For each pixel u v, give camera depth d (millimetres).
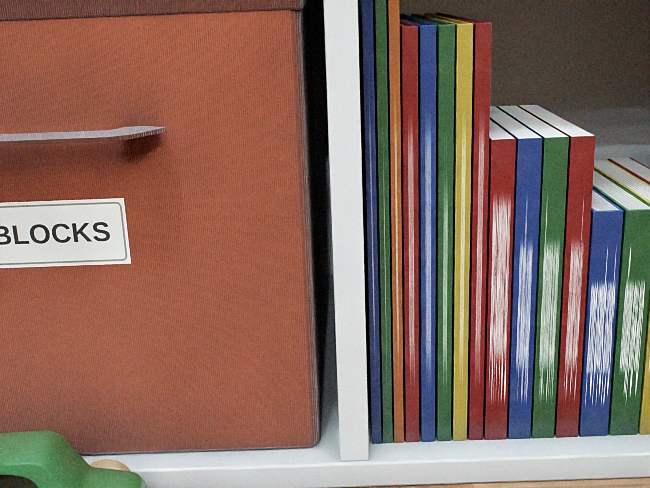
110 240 487
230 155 473
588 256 499
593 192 531
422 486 517
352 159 458
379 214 488
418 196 485
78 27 452
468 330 510
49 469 449
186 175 476
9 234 486
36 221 484
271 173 476
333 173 460
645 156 815
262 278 494
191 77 460
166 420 523
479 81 465
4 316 502
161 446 528
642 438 527
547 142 475
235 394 517
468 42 459
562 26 779
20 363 511
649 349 513
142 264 492
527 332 510
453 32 457
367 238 492
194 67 458
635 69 791
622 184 548
